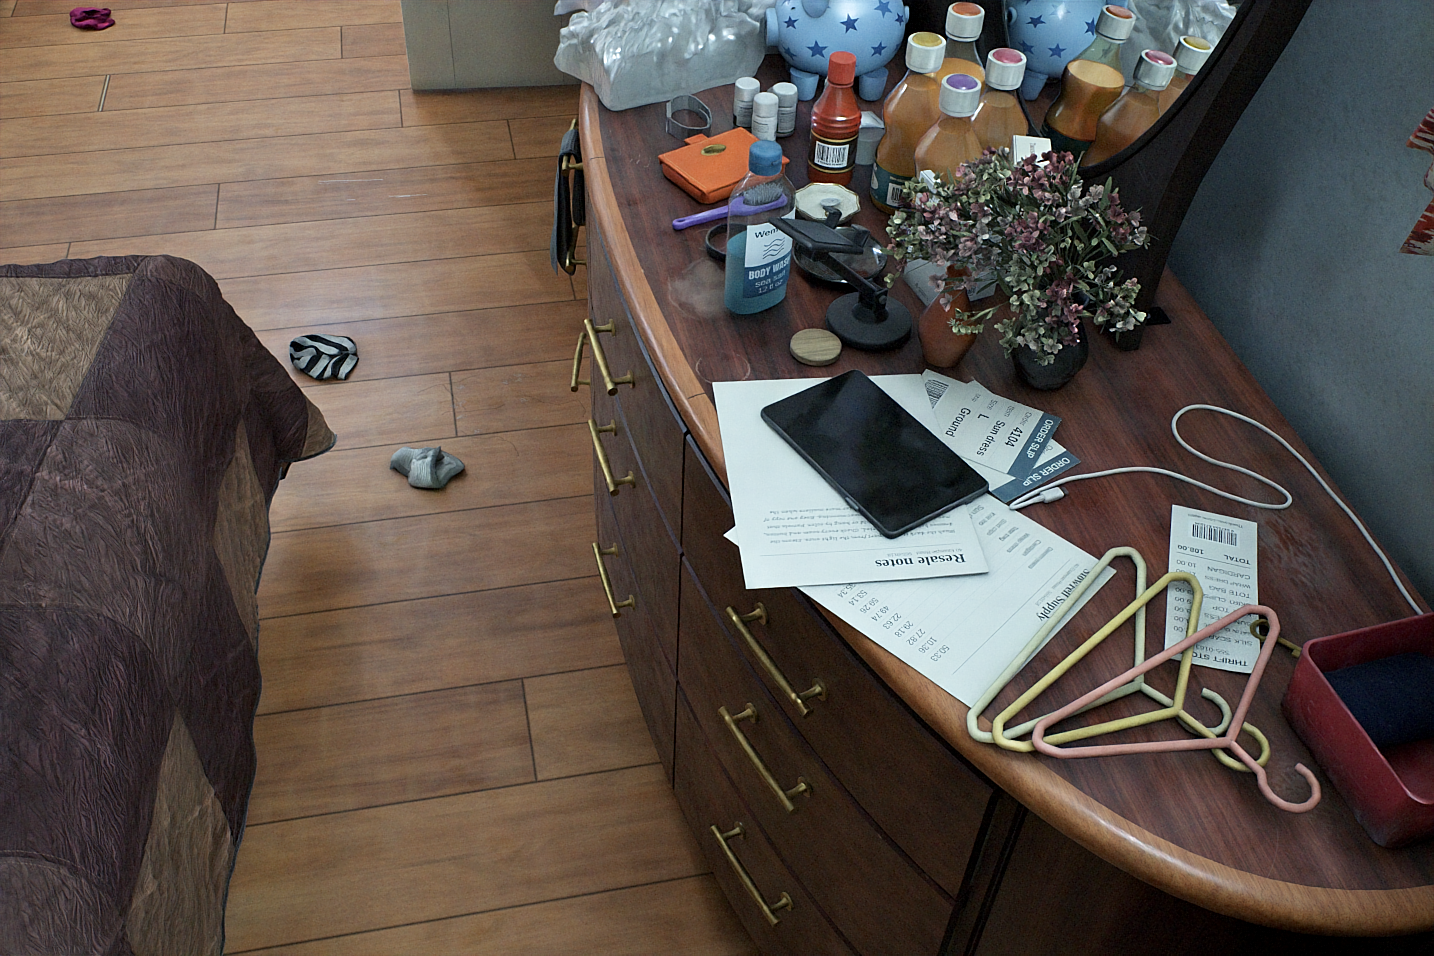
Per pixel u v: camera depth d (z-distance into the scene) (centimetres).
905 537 121.8
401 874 185.7
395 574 225.4
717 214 157.9
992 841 115.0
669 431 143.7
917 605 116.3
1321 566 121.6
